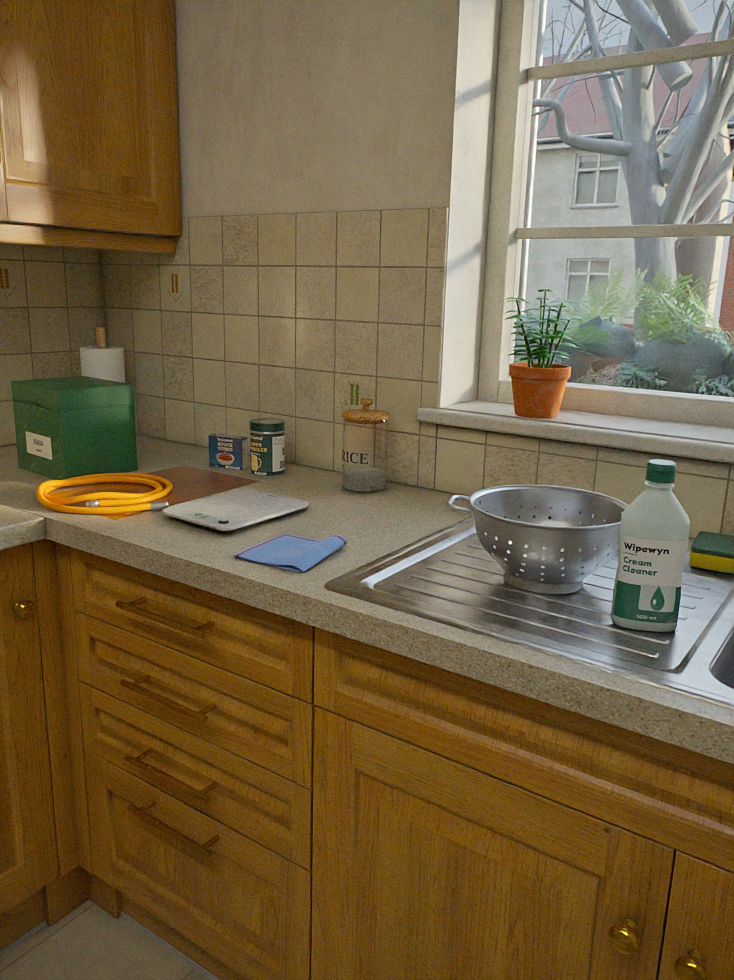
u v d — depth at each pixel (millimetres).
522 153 1607
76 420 1609
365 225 1611
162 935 1617
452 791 1033
